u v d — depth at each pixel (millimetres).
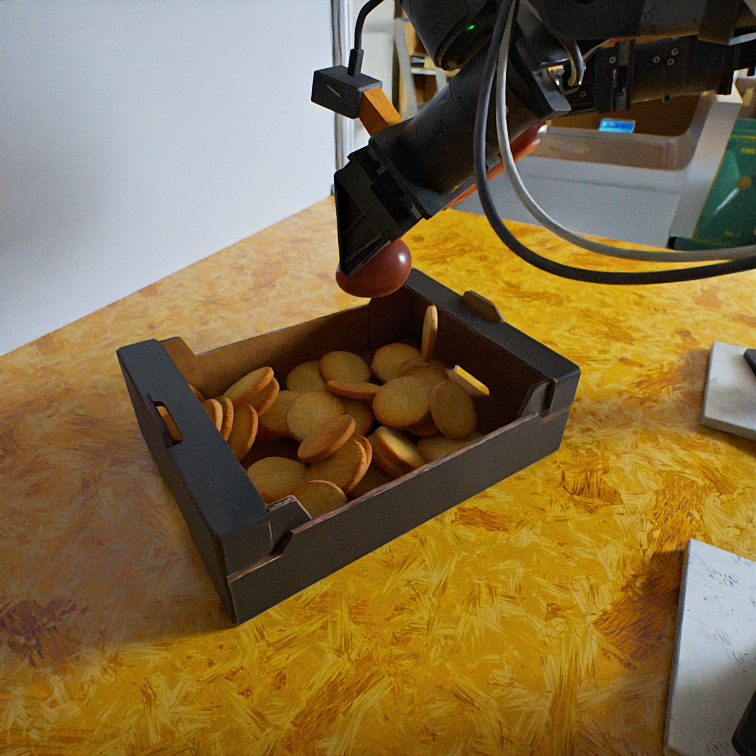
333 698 421
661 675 440
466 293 692
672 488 600
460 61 401
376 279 501
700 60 631
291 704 417
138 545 529
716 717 403
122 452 631
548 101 365
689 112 2841
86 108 787
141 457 624
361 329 776
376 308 764
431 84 3369
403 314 799
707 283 1007
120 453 629
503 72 326
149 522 551
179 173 957
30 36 703
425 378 665
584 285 995
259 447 631
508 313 908
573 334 857
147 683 428
